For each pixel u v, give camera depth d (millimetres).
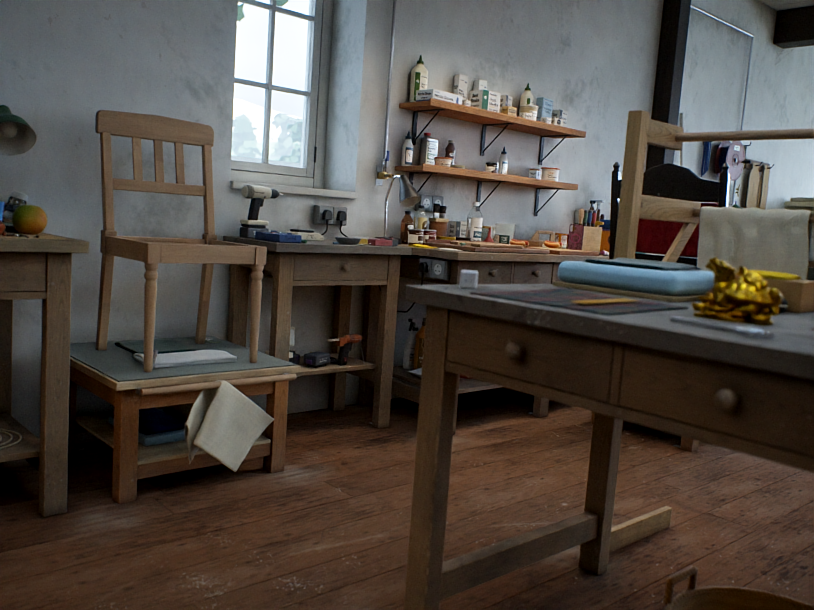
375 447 3320
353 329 3964
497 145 4509
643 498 2920
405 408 4031
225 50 3283
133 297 3158
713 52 6036
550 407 4279
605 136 5220
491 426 3795
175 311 3291
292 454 3146
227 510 2526
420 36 4002
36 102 2814
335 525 2467
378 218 3977
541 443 3560
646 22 5364
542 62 4679
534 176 4489
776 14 6670
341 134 3921
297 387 3776
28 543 2190
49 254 2278
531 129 4470
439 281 3669
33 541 2205
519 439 3602
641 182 2220
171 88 3147
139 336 3198
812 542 2605
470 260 3465
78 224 2972
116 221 3069
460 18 4174
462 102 4005
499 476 3056
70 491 2592
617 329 1323
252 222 3325
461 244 3615
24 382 2917
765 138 2136
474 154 4389
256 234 3241
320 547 2298
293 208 3620
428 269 3559
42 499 2374
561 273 1987
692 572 1637
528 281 3816
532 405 4297
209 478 2806
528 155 4708
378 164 3929
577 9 4836
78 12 2869
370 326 3956
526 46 4562
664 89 5480
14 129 2524
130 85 3034
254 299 2817
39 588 1947
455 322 1659
